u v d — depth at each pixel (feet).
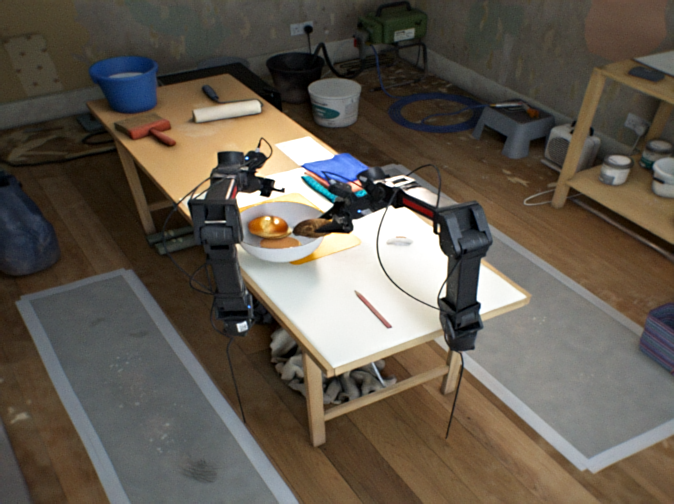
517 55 12.411
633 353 8.307
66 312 8.958
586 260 9.715
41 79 12.603
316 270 6.184
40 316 8.911
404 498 6.828
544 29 11.607
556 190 10.510
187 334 8.645
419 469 7.084
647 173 10.389
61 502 6.829
